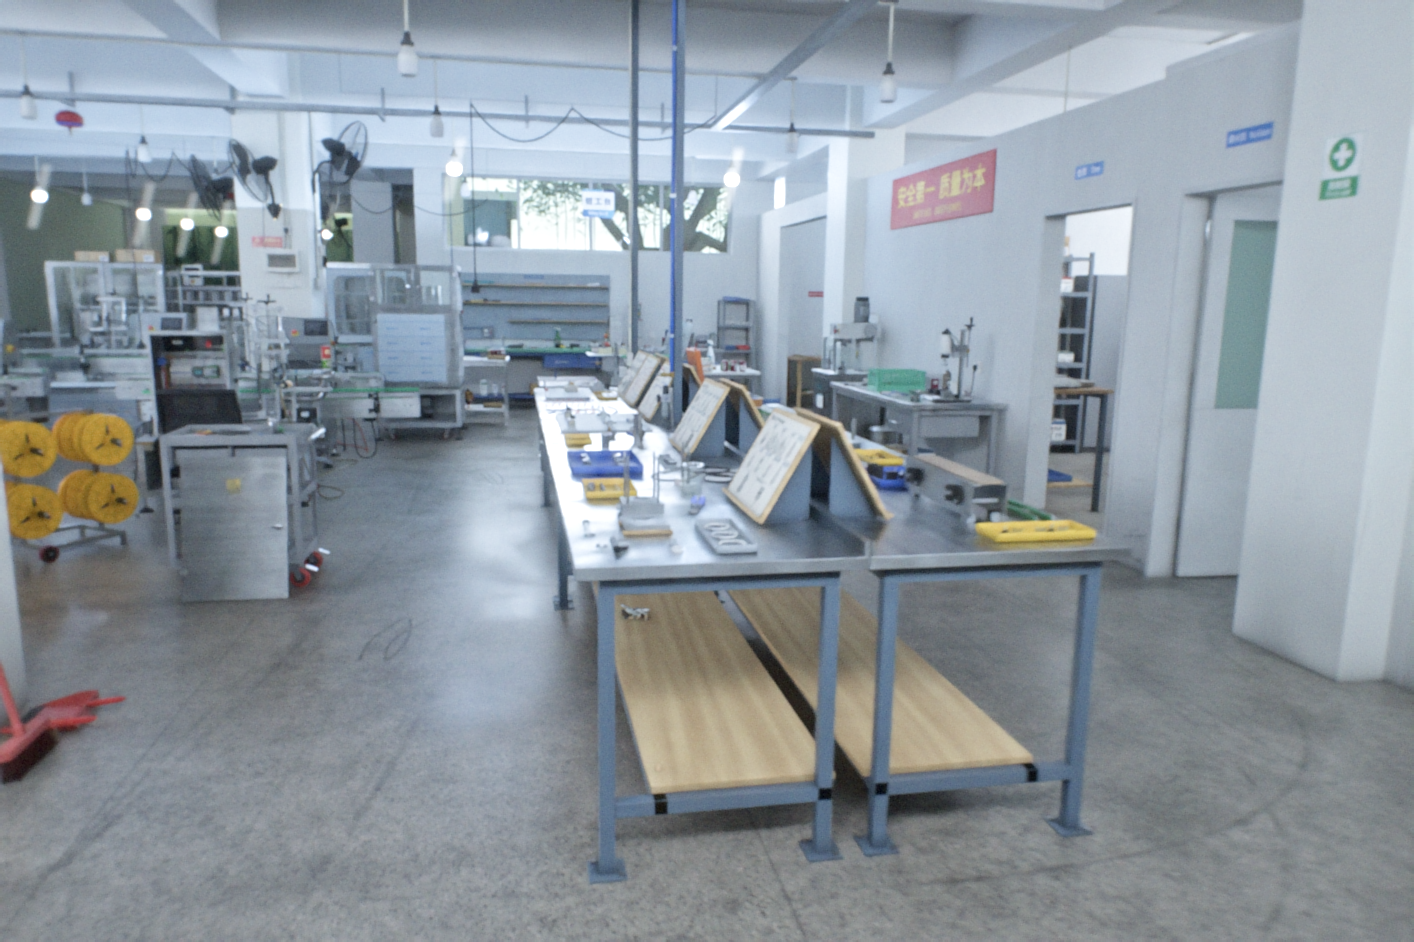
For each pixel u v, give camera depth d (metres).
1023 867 2.617
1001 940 2.315
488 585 5.107
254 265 8.767
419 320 9.982
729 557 2.467
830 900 2.461
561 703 3.634
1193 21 5.800
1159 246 5.281
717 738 2.862
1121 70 7.776
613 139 11.228
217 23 6.496
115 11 6.402
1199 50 7.871
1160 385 5.296
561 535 4.688
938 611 4.781
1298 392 4.098
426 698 3.662
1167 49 7.818
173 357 6.883
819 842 2.655
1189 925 2.381
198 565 4.766
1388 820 2.884
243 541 4.807
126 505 5.876
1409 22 3.561
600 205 12.365
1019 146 6.713
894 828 2.802
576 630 4.434
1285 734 3.456
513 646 4.220
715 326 14.027
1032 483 6.726
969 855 2.670
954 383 7.110
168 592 4.912
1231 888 2.535
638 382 6.030
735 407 4.423
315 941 2.277
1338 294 3.890
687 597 4.213
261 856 2.618
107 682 3.770
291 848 2.658
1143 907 2.450
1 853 2.615
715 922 2.367
